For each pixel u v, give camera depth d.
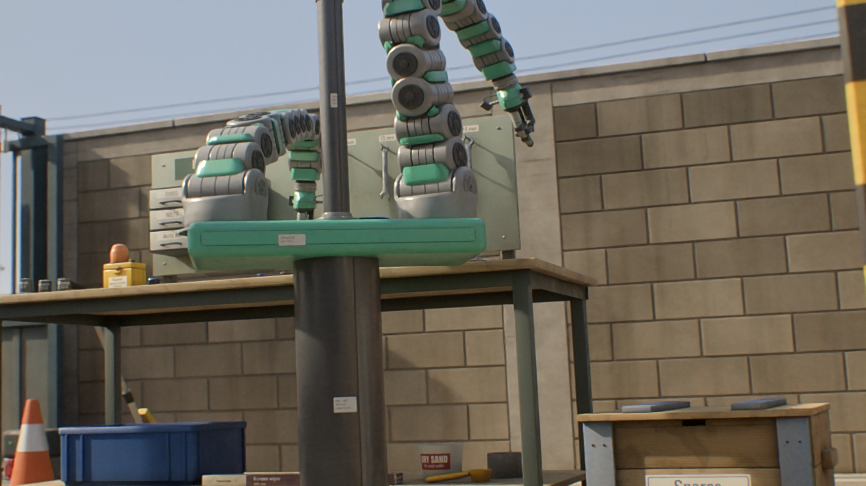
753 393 5.247
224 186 2.352
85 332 6.496
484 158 3.221
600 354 5.503
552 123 5.721
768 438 2.357
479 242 2.302
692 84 5.511
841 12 1.370
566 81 5.724
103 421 6.383
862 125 1.344
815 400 5.151
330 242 2.258
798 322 5.216
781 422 2.336
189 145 6.413
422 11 2.399
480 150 3.228
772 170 5.336
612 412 2.567
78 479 3.035
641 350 5.440
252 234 2.239
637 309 5.469
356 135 3.363
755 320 5.280
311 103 6.164
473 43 2.750
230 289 2.824
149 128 6.491
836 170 5.240
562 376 5.550
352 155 3.359
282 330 6.082
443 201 2.386
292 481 2.828
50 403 6.195
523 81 5.778
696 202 5.439
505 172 3.196
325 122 2.336
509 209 3.179
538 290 3.142
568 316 5.577
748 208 5.353
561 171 5.676
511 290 3.150
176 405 6.242
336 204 2.307
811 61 5.337
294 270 2.338
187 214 2.354
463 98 5.897
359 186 3.340
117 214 6.519
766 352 5.246
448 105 2.433
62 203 6.383
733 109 5.431
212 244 2.225
